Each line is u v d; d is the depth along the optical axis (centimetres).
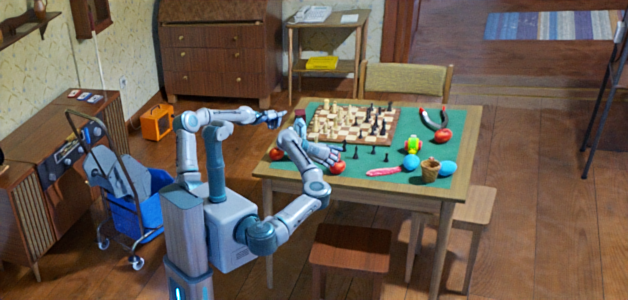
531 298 274.3
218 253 215.1
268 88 477.8
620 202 314.6
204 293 221.5
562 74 437.0
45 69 393.4
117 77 471.7
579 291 272.1
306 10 451.8
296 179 263.3
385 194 249.5
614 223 302.9
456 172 243.6
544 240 302.8
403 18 434.0
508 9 555.7
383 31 444.0
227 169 420.4
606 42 464.2
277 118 269.2
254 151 433.5
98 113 371.2
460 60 488.6
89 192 376.7
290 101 480.2
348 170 260.1
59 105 388.8
